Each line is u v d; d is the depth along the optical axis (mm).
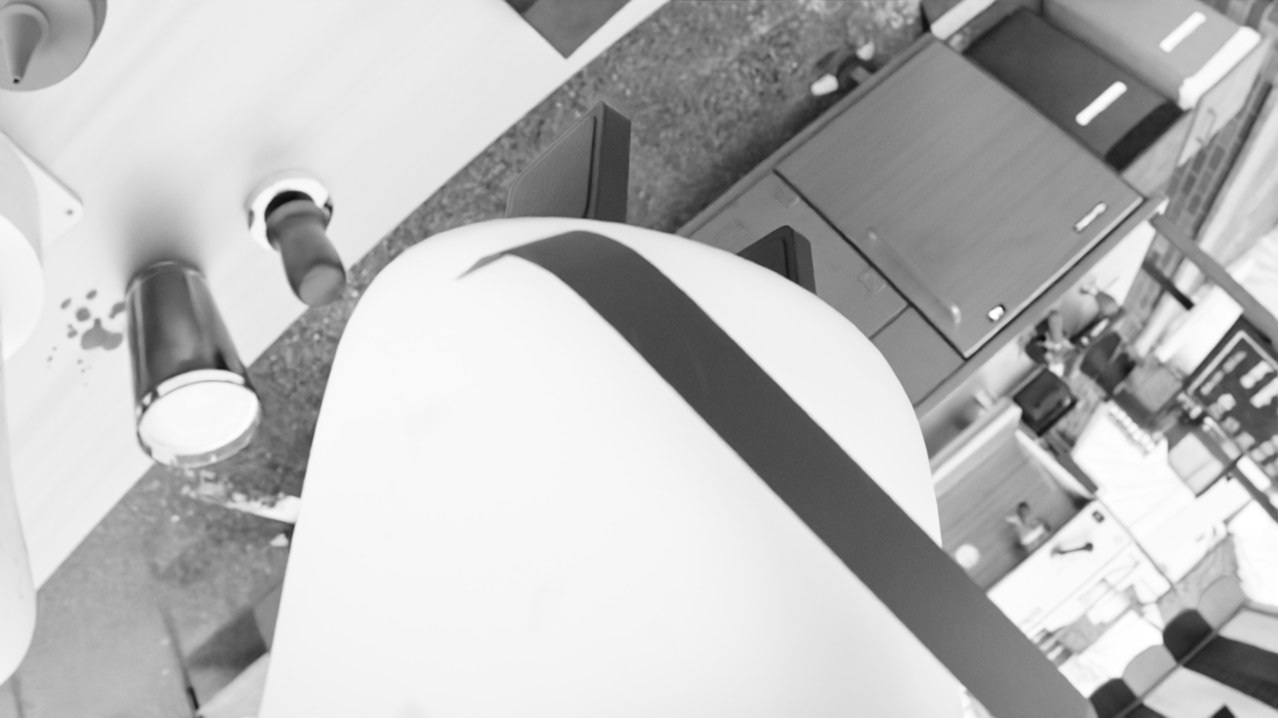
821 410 65
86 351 454
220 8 359
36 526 527
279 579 2056
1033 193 1647
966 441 1703
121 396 498
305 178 458
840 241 1783
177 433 415
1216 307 2857
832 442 56
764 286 70
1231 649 2326
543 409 55
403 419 55
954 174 1731
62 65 195
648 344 54
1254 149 2956
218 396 415
